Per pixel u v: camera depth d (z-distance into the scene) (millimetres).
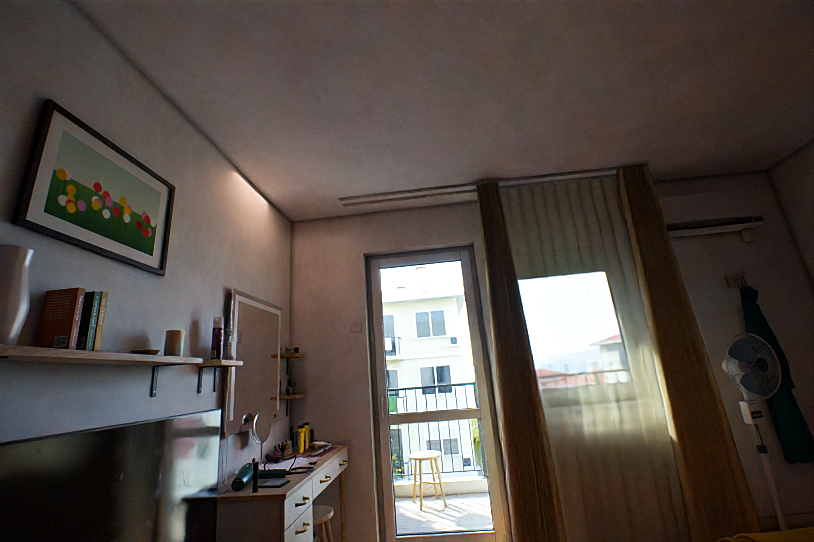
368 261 3147
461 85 1818
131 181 1445
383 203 3008
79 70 1260
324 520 2086
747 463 2382
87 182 1245
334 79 1715
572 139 2338
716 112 2163
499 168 2619
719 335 2628
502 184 2855
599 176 2831
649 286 2483
